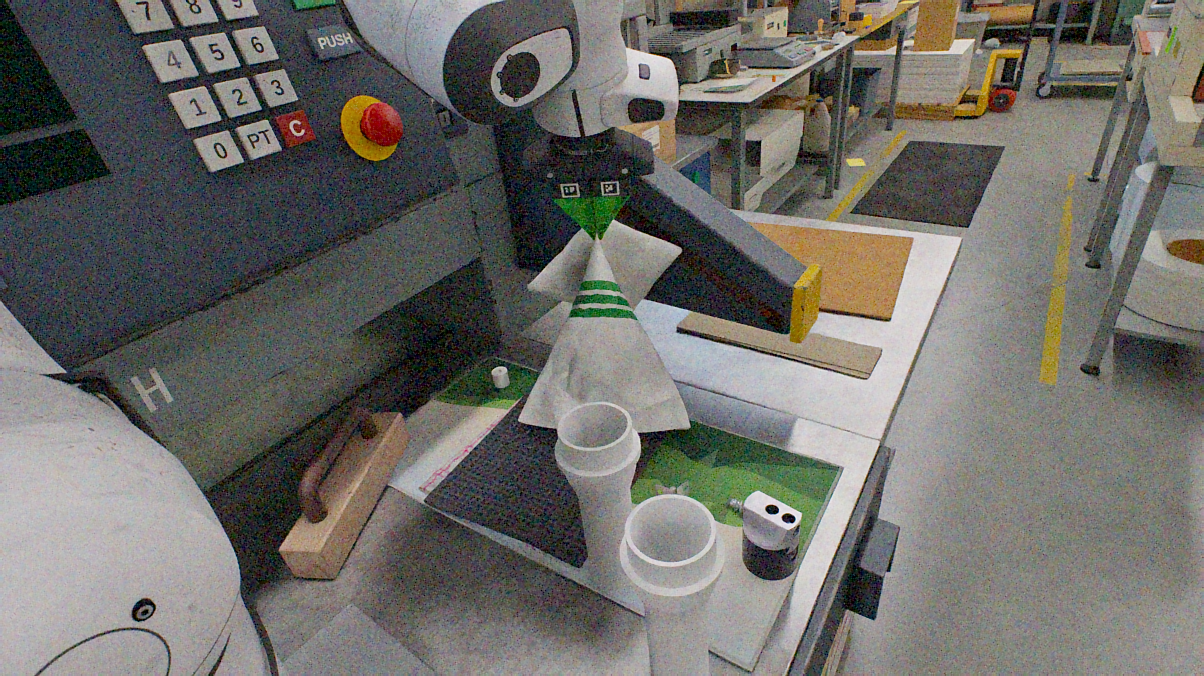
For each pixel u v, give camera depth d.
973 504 1.741
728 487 0.662
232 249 0.508
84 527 0.169
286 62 0.537
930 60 4.837
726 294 0.763
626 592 0.566
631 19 2.203
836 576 0.568
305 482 0.603
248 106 0.510
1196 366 2.144
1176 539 1.587
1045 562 1.568
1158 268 2.010
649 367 0.717
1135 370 2.157
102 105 0.439
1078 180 3.634
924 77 4.914
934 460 1.894
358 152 0.590
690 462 0.698
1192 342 1.962
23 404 0.206
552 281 0.772
